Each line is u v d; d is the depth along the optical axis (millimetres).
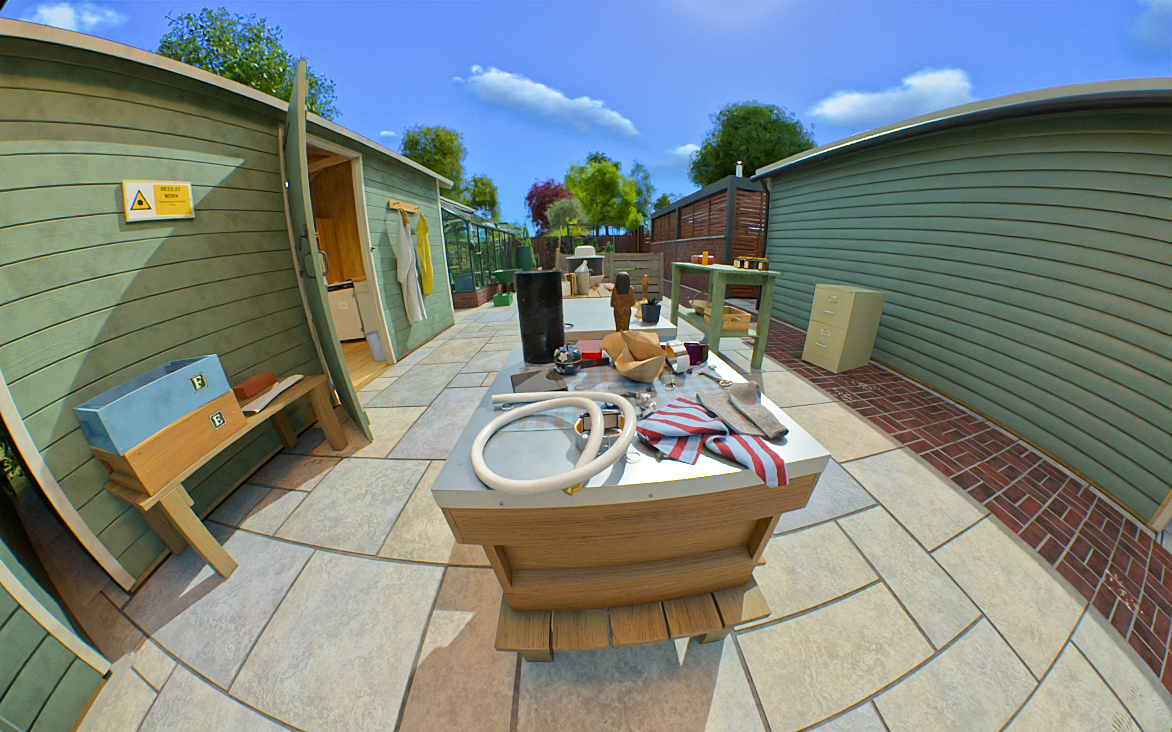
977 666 291
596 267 2604
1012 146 776
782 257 3777
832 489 1032
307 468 1142
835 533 835
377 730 339
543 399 474
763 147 15083
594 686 507
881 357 2331
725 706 438
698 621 427
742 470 314
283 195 1174
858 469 1115
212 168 682
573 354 554
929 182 1516
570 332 936
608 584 426
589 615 450
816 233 3033
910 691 331
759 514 355
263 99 754
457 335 3463
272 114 917
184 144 497
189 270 689
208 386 608
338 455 1266
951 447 1125
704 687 486
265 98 761
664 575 432
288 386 1075
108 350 350
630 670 540
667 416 408
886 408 1587
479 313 4774
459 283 5361
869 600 589
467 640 590
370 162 1948
